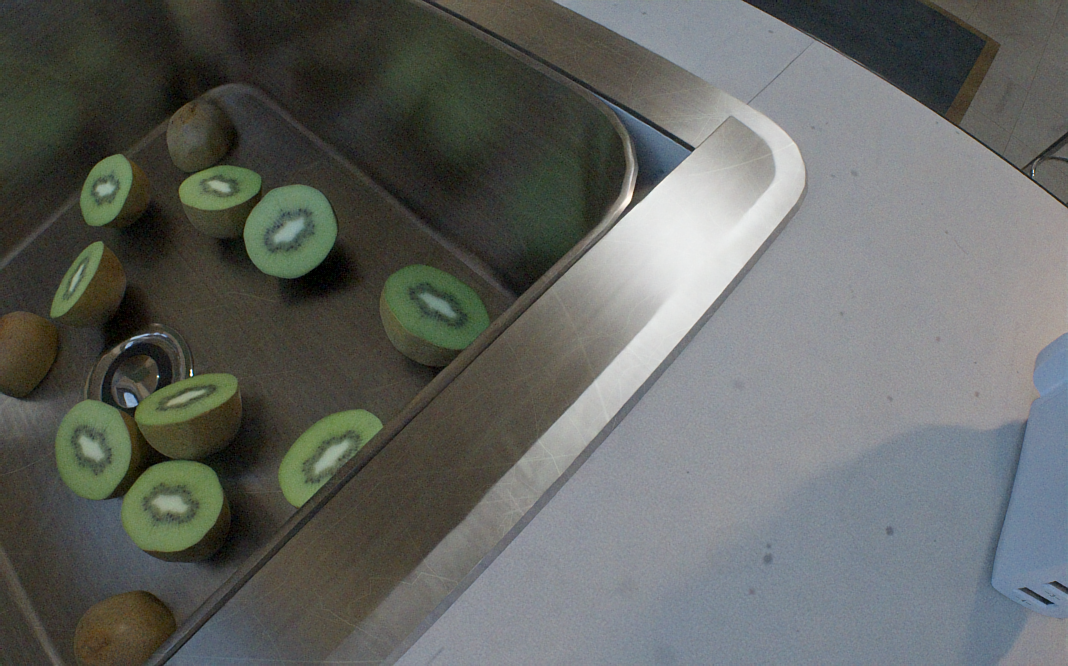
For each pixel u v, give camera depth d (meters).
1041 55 1.720
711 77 0.224
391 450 0.153
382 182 0.395
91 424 0.280
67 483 0.271
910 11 1.763
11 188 0.355
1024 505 0.132
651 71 0.220
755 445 0.157
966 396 0.162
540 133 0.247
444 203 0.352
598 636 0.135
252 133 0.427
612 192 0.221
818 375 0.166
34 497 0.295
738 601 0.138
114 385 0.328
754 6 0.249
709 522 0.148
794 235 0.189
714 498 0.150
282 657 0.128
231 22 0.399
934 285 0.180
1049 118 1.553
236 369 0.337
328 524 0.144
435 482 0.149
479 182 0.308
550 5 0.240
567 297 0.174
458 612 0.137
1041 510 0.124
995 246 0.189
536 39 0.229
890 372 0.166
